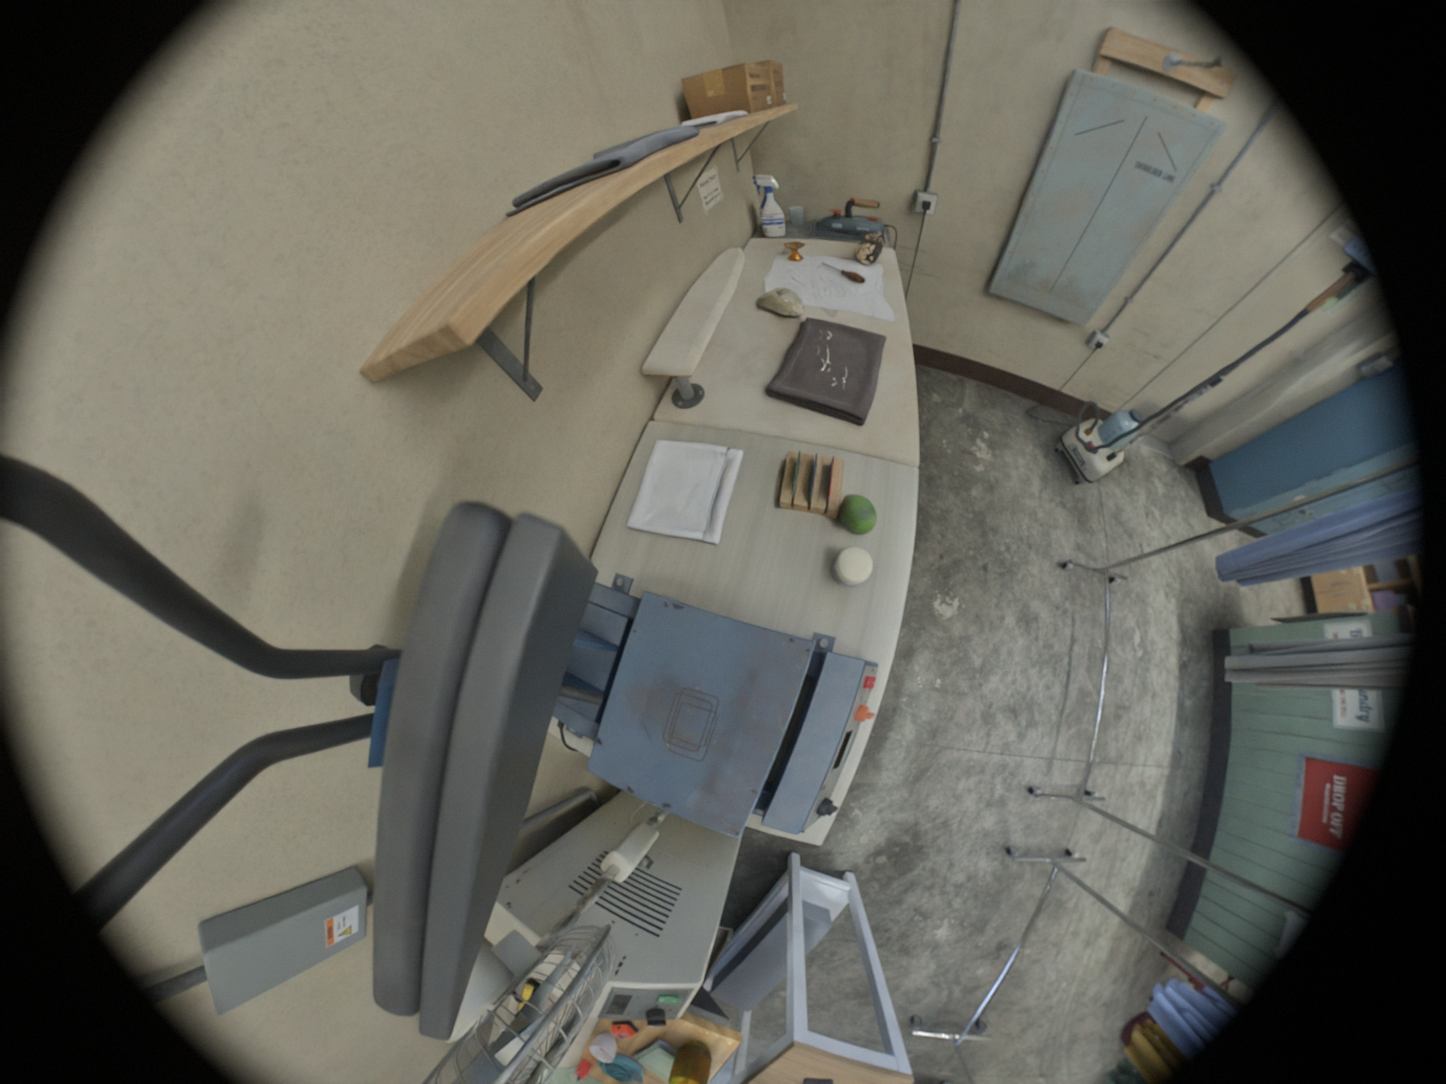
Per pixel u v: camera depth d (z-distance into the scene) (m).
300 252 0.096
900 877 0.767
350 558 0.226
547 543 0.099
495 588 0.092
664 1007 0.217
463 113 0.135
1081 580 0.957
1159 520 0.819
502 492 0.432
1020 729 0.859
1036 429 1.268
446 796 0.070
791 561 0.568
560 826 0.702
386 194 0.131
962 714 0.987
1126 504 0.941
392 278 0.183
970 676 1.034
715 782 0.361
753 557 0.587
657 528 0.629
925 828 0.836
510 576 0.094
